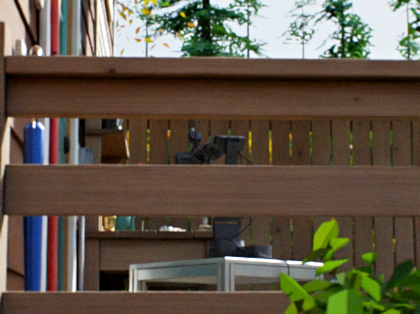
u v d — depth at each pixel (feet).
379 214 6.299
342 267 17.691
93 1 17.665
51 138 8.881
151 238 13.867
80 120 14.190
